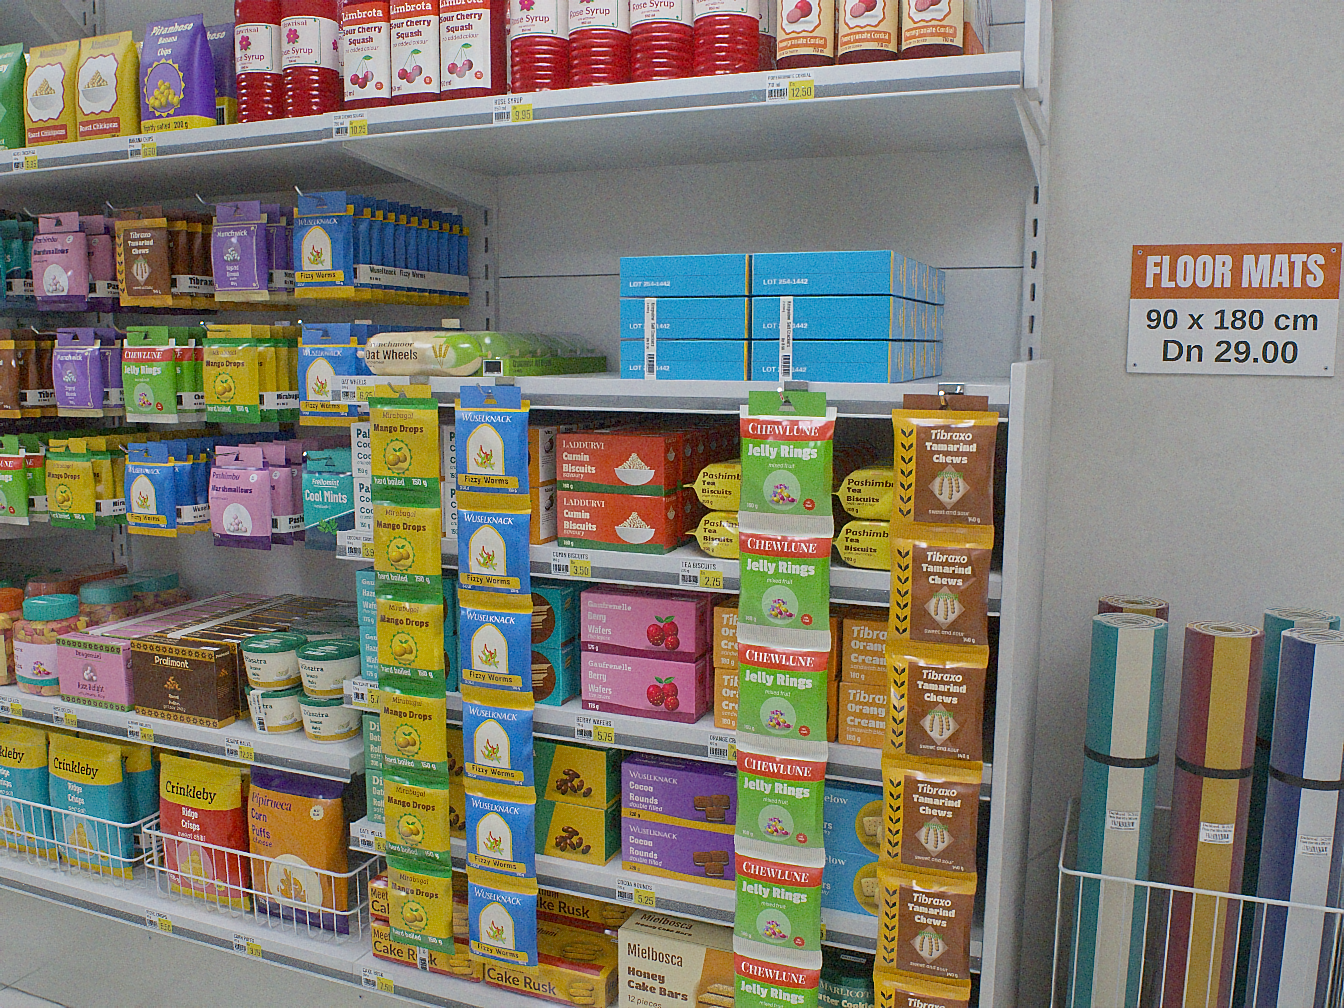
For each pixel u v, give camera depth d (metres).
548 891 1.866
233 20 2.304
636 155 1.882
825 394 1.405
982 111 1.502
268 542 1.968
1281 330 1.709
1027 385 1.381
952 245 1.836
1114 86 1.756
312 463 1.902
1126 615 1.648
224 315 2.408
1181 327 1.762
